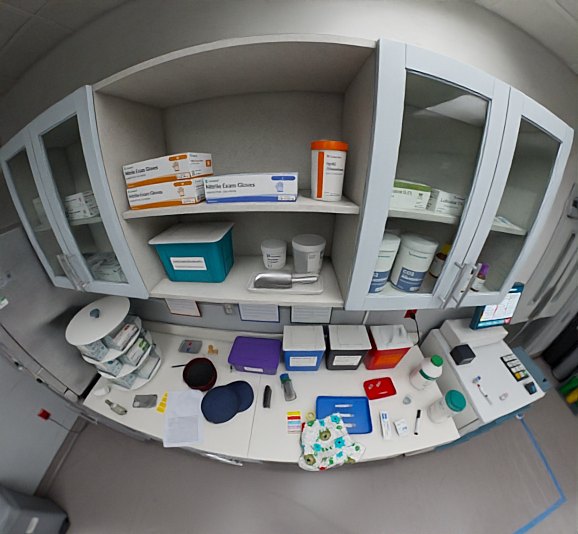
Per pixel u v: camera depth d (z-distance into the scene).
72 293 0.695
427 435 0.626
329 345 0.909
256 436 0.681
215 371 0.921
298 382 0.932
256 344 1.015
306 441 0.640
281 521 0.727
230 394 0.765
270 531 0.663
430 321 1.062
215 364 1.002
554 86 0.288
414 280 0.563
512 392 0.588
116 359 0.744
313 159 0.430
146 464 0.916
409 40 0.367
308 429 0.690
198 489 0.855
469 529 0.448
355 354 0.884
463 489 0.712
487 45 0.304
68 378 0.592
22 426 0.475
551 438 0.705
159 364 0.921
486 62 0.344
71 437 0.831
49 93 0.367
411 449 0.587
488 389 0.644
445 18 0.289
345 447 0.610
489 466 0.783
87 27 0.255
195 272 0.610
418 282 0.568
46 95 0.367
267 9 0.340
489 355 0.816
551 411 0.914
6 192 0.540
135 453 0.963
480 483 0.700
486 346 0.875
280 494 0.895
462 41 0.324
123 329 0.753
